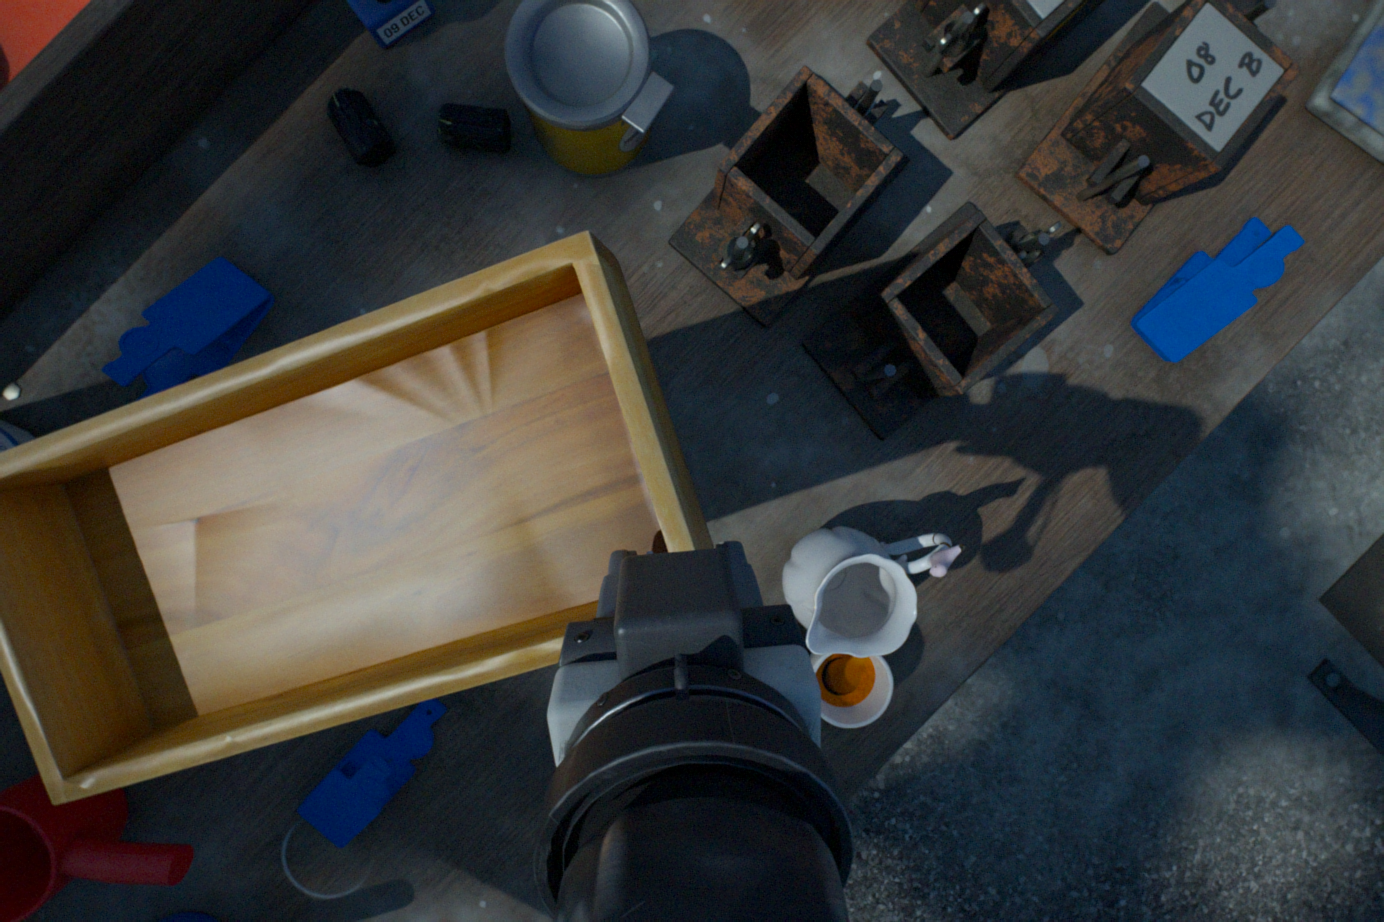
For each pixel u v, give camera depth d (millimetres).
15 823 467
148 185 466
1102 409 502
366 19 439
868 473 496
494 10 472
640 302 484
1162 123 419
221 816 485
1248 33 417
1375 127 484
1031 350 497
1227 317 476
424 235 475
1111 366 501
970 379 417
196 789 484
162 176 466
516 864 496
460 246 477
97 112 409
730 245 439
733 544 250
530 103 393
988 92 479
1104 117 444
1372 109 481
